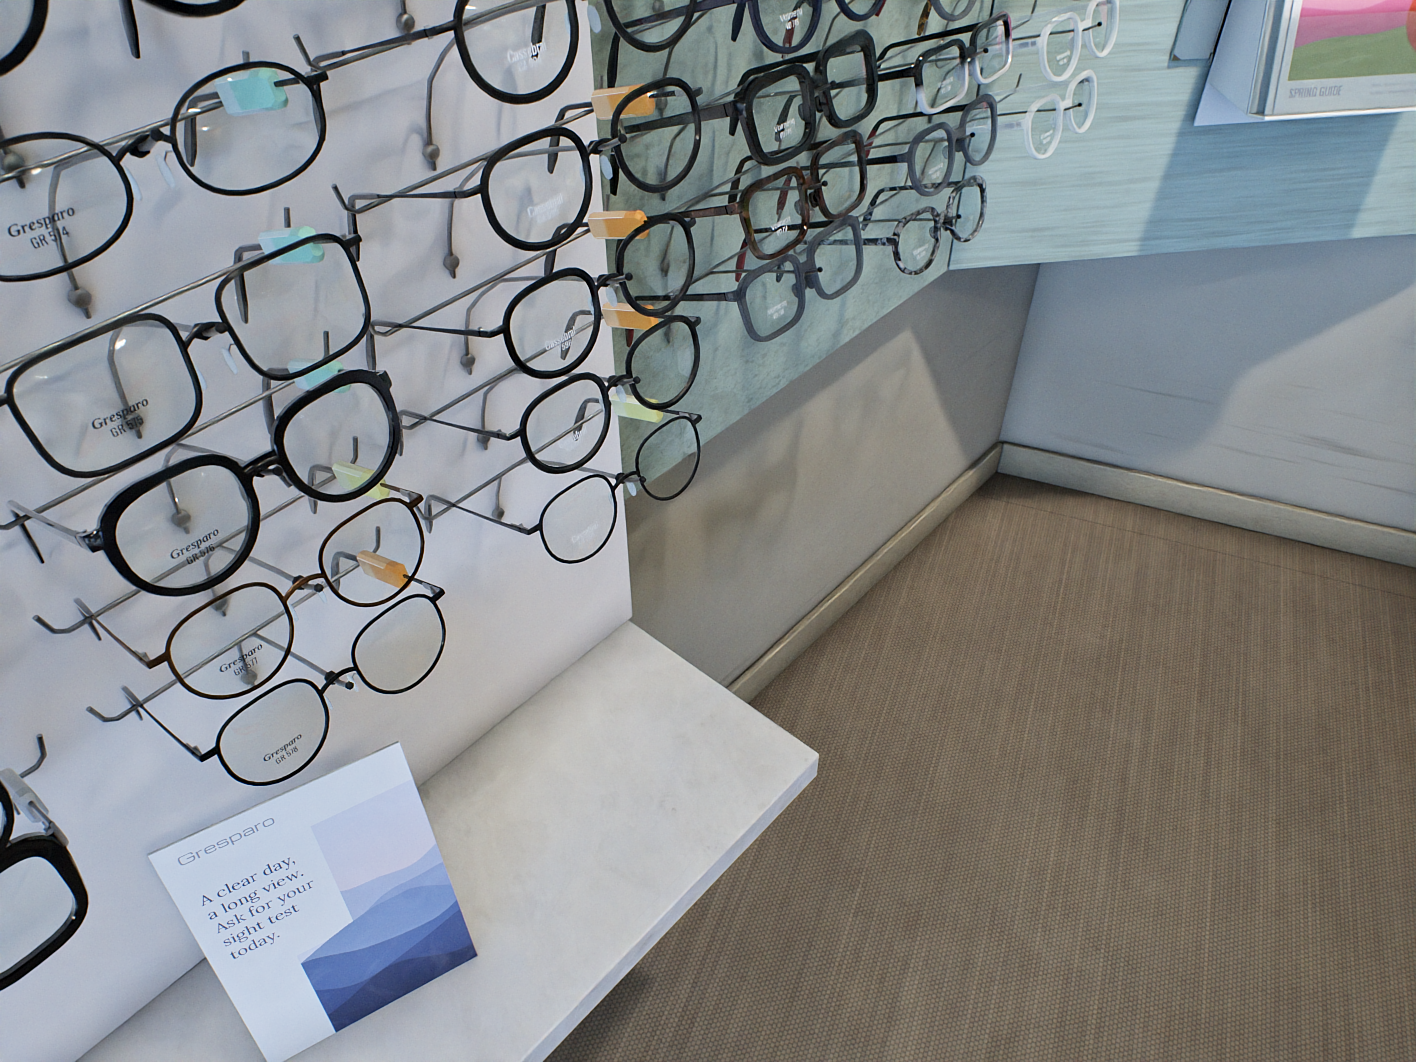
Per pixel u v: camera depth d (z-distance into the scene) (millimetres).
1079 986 1212
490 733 875
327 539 471
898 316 1311
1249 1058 1157
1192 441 1680
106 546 387
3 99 417
